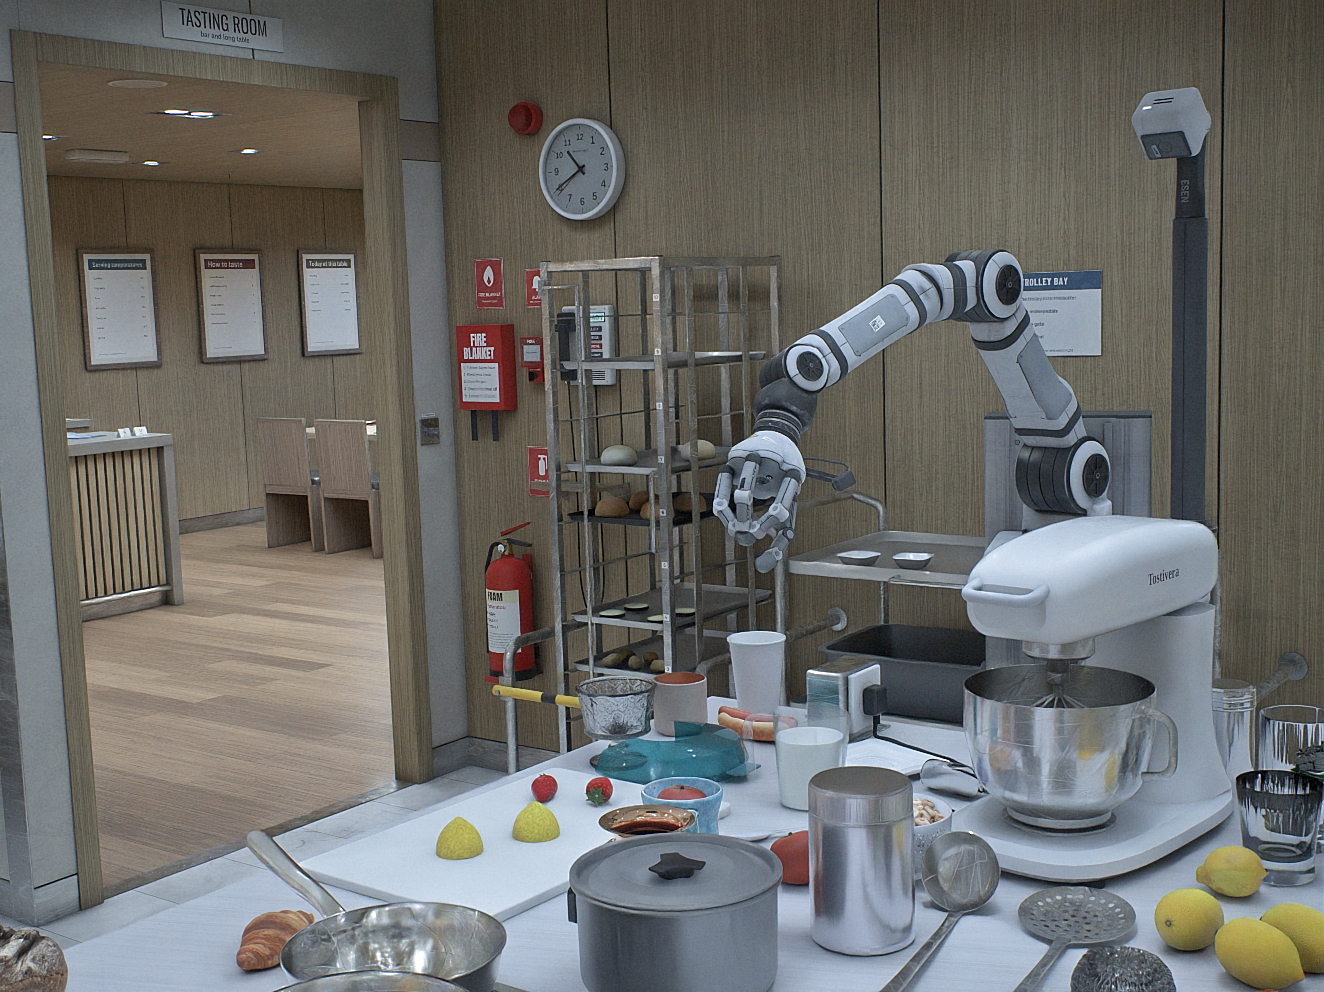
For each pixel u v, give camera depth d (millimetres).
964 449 4262
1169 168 3859
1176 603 1856
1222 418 3857
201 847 4734
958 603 4327
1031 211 4074
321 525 10397
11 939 1433
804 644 4630
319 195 12291
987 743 1770
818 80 4384
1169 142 2410
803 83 4412
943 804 1800
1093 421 2563
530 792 2079
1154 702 1766
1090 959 1419
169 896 4346
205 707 6405
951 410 4271
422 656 5260
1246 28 3717
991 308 2266
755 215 4553
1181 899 1540
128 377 10986
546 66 4925
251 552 10452
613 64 4777
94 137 8305
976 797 2040
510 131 5039
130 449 8380
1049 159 4030
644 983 1432
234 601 8714
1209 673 1934
